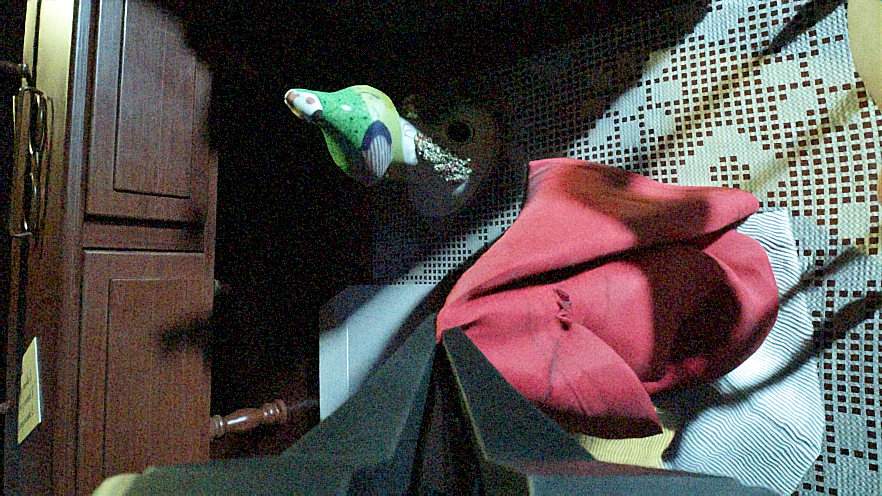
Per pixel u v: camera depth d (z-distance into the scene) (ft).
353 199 1.497
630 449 0.859
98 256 1.222
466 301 0.424
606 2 0.989
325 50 1.628
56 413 1.129
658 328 0.583
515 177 1.115
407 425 0.263
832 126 0.739
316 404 1.580
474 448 0.253
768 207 0.792
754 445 0.736
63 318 1.142
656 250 0.635
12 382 1.501
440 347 0.369
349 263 1.498
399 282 1.351
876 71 0.456
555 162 0.876
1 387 4.502
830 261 0.734
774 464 0.740
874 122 0.705
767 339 0.773
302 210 1.677
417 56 1.341
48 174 1.253
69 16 1.180
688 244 0.808
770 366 0.761
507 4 1.074
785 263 0.763
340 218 1.536
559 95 1.049
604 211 0.617
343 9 1.178
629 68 0.951
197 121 1.420
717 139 0.845
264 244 1.834
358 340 1.443
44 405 1.185
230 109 2.065
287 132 1.761
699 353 0.728
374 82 1.455
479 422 0.254
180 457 1.356
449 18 1.174
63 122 1.164
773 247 0.772
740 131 0.823
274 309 1.770
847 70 0.728
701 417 0.728
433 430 1.237
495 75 1.162
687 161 0.876
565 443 0.236
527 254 0.471
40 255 1.279
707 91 0.859
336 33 1.591
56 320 1.137
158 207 1.335
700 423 0.727
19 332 1.446
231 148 2.044
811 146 0.755
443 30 1.281
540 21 1.090
